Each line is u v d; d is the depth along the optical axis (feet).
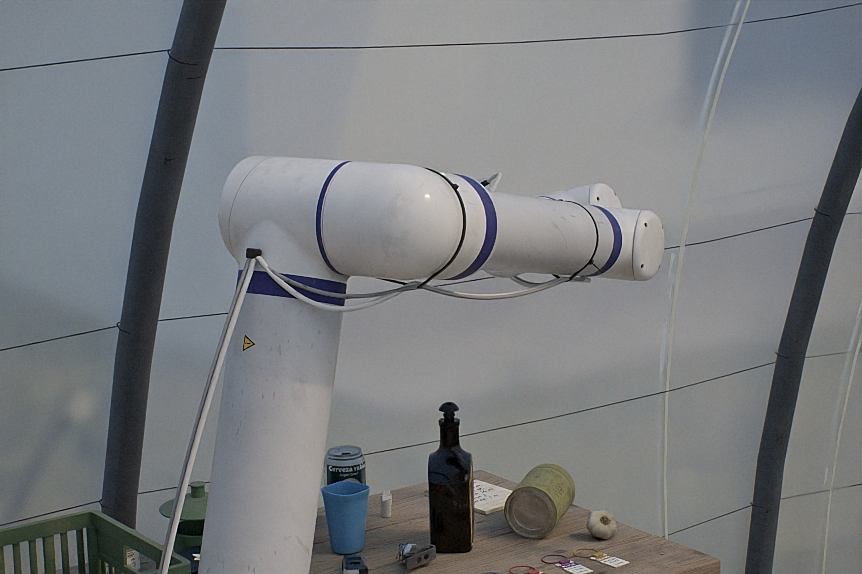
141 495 11.152
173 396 10.971
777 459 14.122
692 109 12.080
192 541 9.615
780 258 13.497
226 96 10.012
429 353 11.948
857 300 14.148
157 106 9.810
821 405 14.413
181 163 9.882
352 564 9.628
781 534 14.632
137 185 10.056
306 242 7.491
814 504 14.728
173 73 9.573
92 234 10.074
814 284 13.570
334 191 7.423
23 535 9.229
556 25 10.961
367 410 11.869
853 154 13.095
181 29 9.435
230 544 7.478
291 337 7.504
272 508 7.474
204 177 10.272
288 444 7.496
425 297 11.699
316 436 7.577
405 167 7.416
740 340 13.637
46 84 9.335
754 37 11.976
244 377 7.528
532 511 10.043
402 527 10.295
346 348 11.543
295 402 7.506
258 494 7.470
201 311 10.785
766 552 14.349
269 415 7.485
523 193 11.691
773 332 13.830
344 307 7.489
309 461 7.555
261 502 7.468
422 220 7.293
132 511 10.928
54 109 9.461
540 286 8.470
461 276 7.732
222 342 7.495
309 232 7.464
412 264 7.355
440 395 12.165
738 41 11.911
